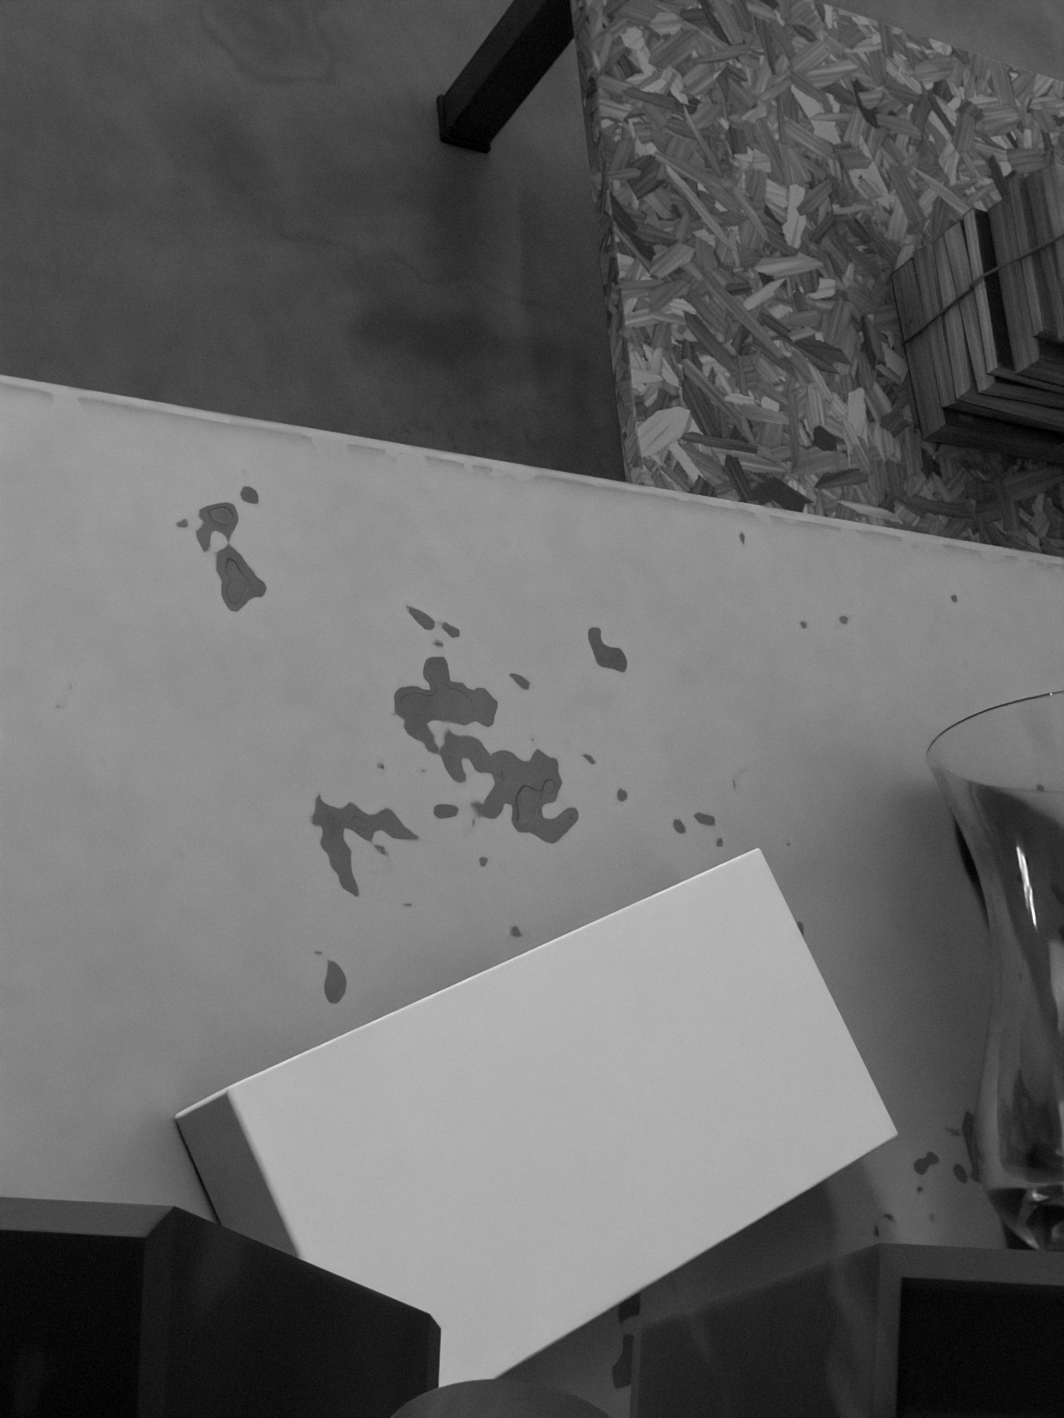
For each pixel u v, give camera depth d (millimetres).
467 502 320
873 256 1432
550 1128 265
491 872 299
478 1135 259
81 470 288
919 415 1396
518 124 1615
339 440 313
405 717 301
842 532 359
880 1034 324
